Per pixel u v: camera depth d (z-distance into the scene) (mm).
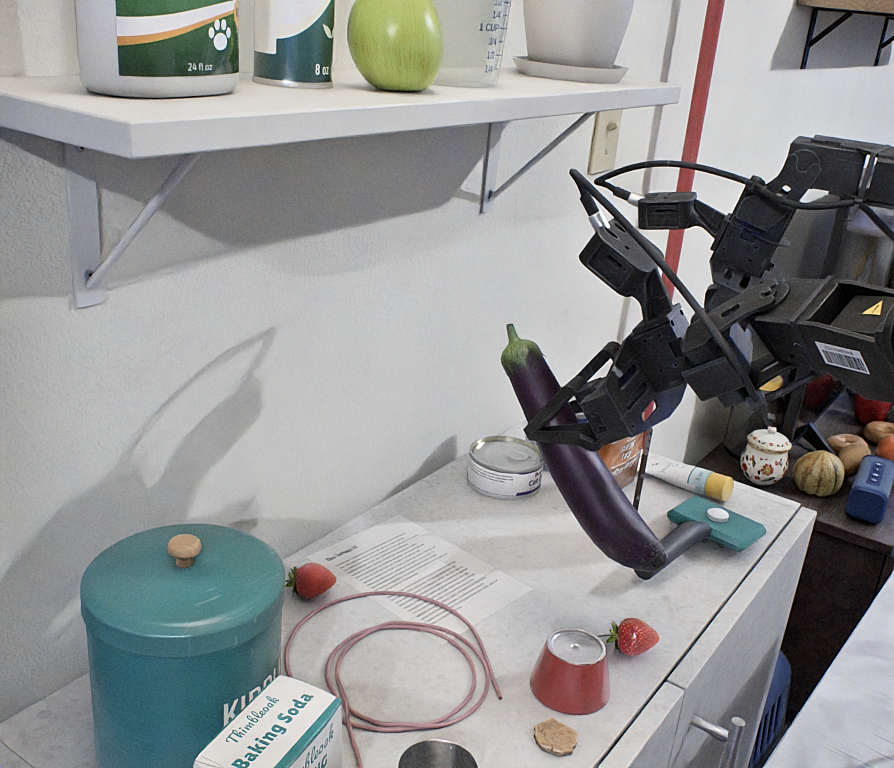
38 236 632
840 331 566
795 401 1934
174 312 748
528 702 760
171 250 727
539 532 1003
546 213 1203
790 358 631
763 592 966
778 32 1728
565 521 1029
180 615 585
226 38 574
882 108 2617
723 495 1088
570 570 941
